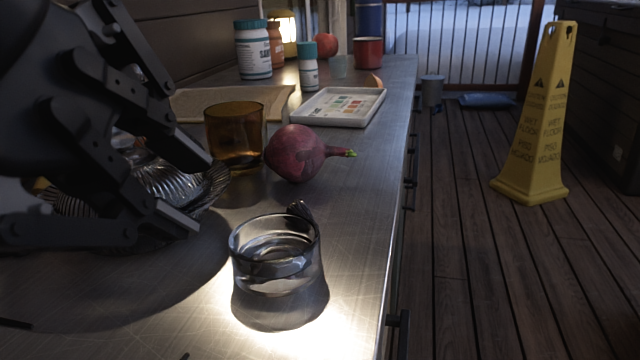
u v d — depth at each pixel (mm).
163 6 976
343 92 897
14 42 127
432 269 1775
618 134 2362
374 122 711
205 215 440
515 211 2172
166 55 999
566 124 3220
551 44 1969
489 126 3435
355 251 367
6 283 349
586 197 2257
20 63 152
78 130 161
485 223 2067
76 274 356
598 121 2638
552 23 1951
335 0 3068
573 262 1751
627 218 2044
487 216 2151
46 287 342
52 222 153
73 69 167
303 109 778
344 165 545
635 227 1968
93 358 271
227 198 474
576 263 1744
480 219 2104
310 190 483
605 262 1743
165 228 214
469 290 1643
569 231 1965
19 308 320
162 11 973
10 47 127
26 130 150
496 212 2159
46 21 165
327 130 684
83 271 359
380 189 476
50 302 324
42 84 159
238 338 281
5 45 126
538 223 2043
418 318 1502
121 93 188
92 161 170
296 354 266
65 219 158
